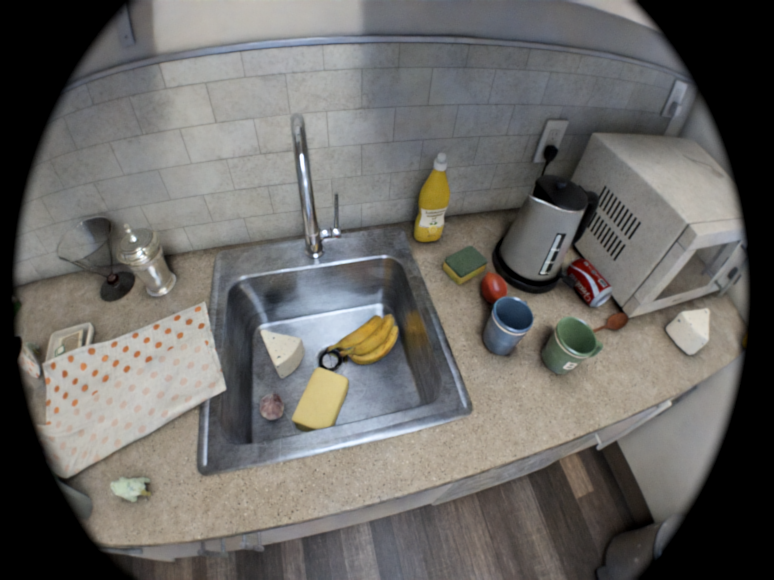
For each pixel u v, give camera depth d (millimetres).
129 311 692
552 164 891
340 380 744
